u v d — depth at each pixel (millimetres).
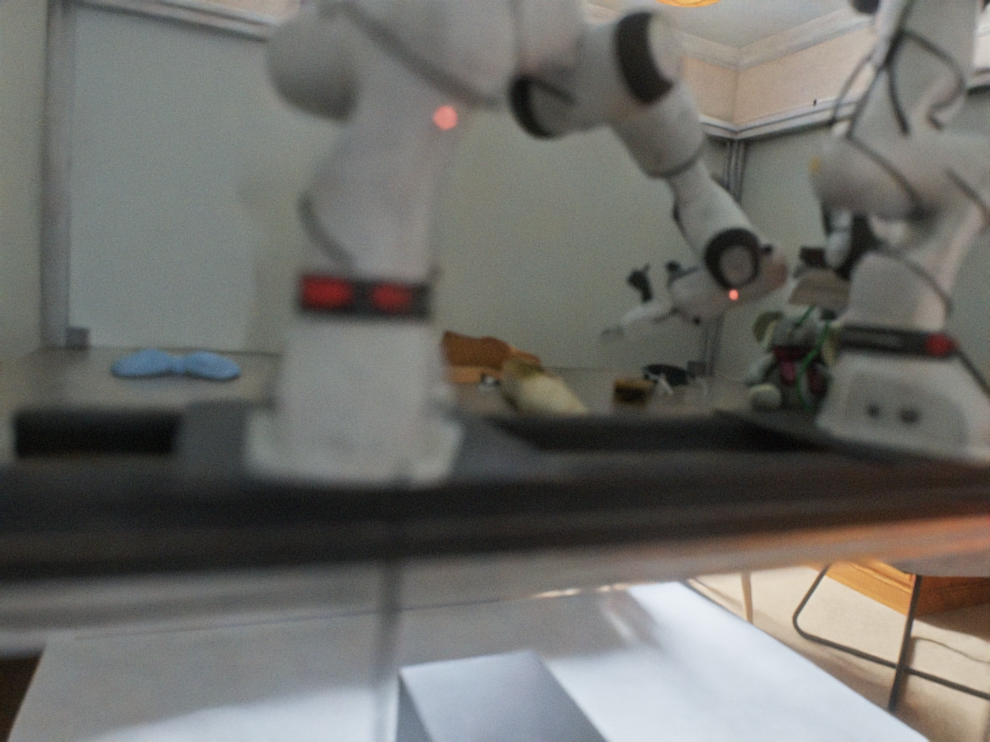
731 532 618
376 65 496
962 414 745
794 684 1457
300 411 475
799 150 1655
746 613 2219
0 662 1630
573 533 551
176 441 630
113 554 421
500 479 505
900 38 779
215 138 1366
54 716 1131
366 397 479
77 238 1301
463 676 1088
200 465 460
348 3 509
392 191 530
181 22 1296
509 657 1158
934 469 738
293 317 1481
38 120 1171
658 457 820
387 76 495
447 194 1569
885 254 819
